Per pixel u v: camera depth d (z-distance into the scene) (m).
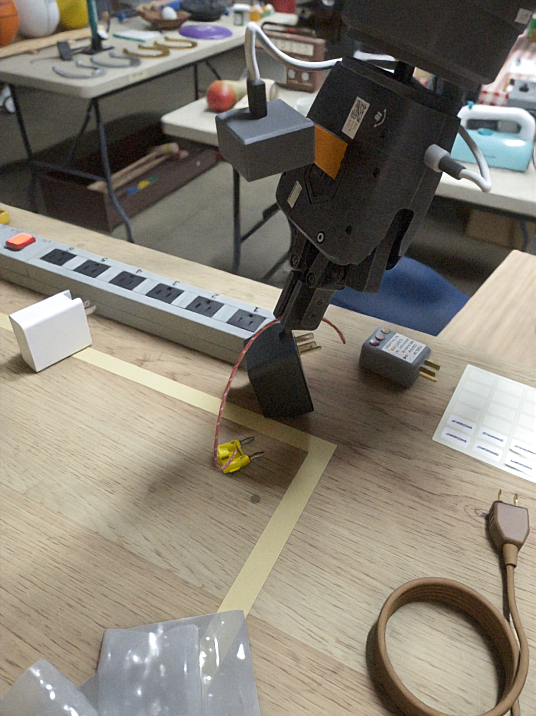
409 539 0.430
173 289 0.610
